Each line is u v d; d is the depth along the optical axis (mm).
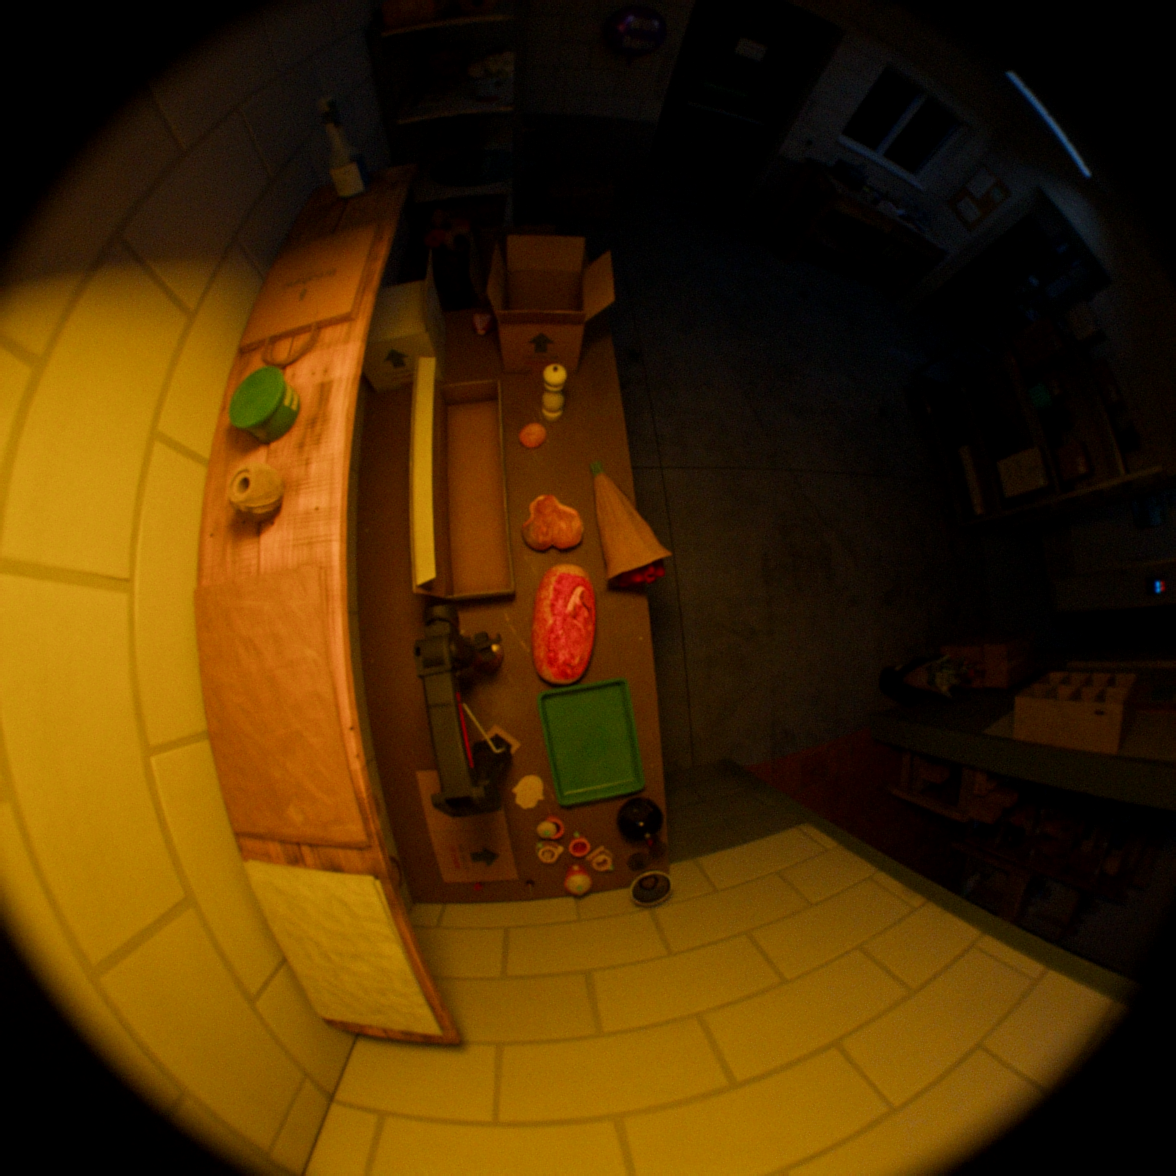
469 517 1013
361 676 932
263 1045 170
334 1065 255
